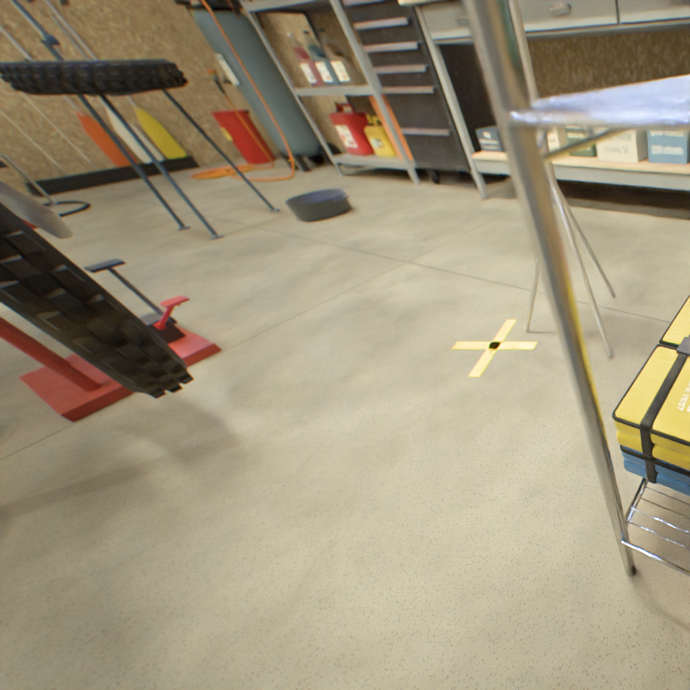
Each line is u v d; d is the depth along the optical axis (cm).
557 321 27.4
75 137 316.7
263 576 66.8
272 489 80.7
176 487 82.0
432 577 65.5
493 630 59.0
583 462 82.9
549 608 61.1
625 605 61.0
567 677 54.2
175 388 81.9
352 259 177.1
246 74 288.5
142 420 98.6
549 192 22.1
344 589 64.6
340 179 308.9
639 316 128.5
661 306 133.1
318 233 207.6
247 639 59.4
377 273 163.9
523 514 74.0
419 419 95.0
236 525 74.5
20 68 153.4
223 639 59.5
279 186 298.1
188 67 363.1
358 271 166.3
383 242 192.9
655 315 128.6
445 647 57.6
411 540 70.8
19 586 67.1
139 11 331.7
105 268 120.7
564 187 262.1
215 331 131.8
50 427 98.0
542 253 23.6
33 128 299.2
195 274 170.7
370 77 239.5
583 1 151.9
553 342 118.7
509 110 18.4
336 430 93.2
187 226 224.6
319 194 238.7
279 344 123.8
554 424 91.9
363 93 248.9
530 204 21.5
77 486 83.3
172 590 65.5
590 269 158.6
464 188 270.7
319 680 55.0
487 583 64.4
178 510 77.6
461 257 173.9
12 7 281.7
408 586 64.5
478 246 183.6
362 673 55.5
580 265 100.7
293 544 71.1
